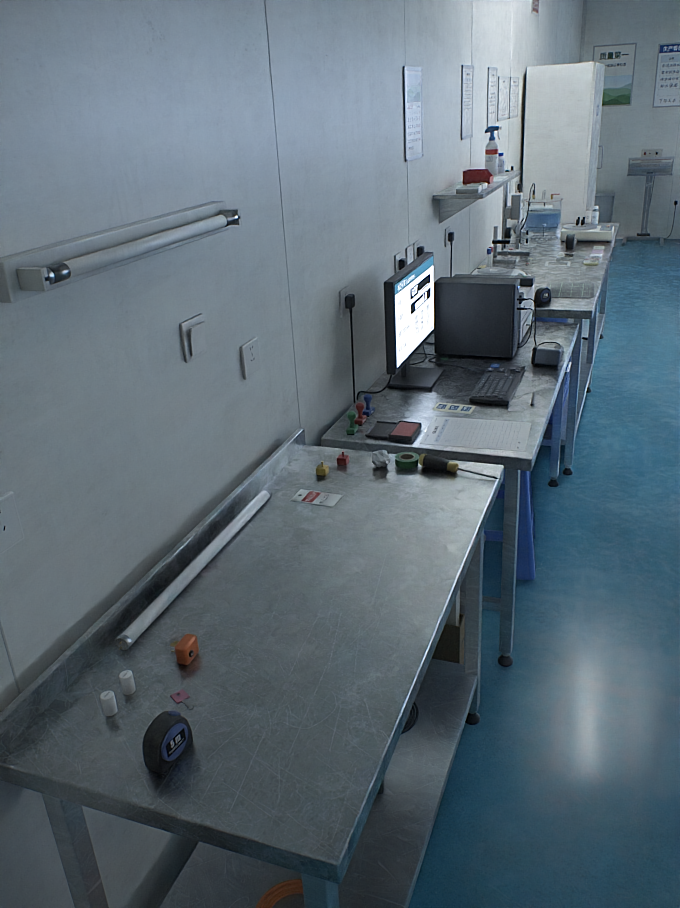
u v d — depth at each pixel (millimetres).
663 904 1719
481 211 4357
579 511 3329
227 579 1552
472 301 2850
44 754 1152
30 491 1237
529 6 5188
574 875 1793
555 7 6372
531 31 5363
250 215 1832
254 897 1592
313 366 2283
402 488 1873
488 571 2949
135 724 1198
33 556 1257
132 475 1491
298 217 2084
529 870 1811
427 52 3066
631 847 1851
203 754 1135
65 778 1108
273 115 1892
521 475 2764
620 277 7318
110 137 1335
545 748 2143
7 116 1119
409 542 1644
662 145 8659
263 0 1790
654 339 5498
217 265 1712
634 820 1919
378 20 2513
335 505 1812
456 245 3861
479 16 3847
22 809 1291
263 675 1285
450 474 1928
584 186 5331
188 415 1660
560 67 5088
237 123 1734
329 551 1628
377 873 1627
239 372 1856
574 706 2283
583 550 3047
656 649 2493
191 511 1710
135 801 1064
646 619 2635
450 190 3459
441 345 2960
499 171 4048
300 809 1038
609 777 2042
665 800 1967
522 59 5133
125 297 1417
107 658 1347
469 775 2072
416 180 3095
